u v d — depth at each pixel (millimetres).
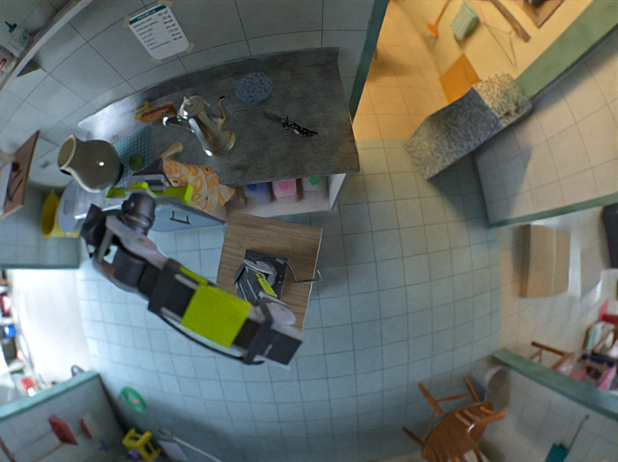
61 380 1324
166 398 1345
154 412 1321
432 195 1500
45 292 1473
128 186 325
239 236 748
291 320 348
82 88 490
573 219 1429
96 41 344
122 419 1292
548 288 1267
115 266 228
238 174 663
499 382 1088
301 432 1302
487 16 798
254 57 635
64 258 1326
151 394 1347
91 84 499
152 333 1421
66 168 432
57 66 326
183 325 257
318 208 1398
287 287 724
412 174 1522
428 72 1644
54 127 584
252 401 1347
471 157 1532
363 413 1314
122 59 470
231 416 1328
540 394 680
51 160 799
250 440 1293
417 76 1637
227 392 1358
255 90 674
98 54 396
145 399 1338
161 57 536
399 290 1428
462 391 1294
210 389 1361
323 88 695
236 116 689
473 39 1056
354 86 864
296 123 679
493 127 744
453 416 896
